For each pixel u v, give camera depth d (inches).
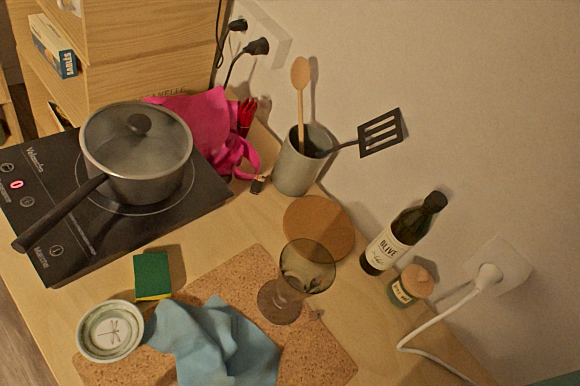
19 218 24.71
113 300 24.82
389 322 31.25
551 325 27.12
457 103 25.87
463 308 32.03
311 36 32.51
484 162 26.09
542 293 26.70
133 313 24.99
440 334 32.08
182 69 39.53
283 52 34.59
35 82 51.06
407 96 28.30
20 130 60.25
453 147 27.27
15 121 58.55
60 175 27.32
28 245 19.77
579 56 20.33
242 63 40.35
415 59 26.79
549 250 25.25
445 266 31.70
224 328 25.83
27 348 48.87
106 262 25.86
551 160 23.15
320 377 26.92
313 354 27.71
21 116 68.35
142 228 26.91
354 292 31.87
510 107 23.65
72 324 24.18
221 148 32.11
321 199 36.18
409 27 26.23
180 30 35.47
